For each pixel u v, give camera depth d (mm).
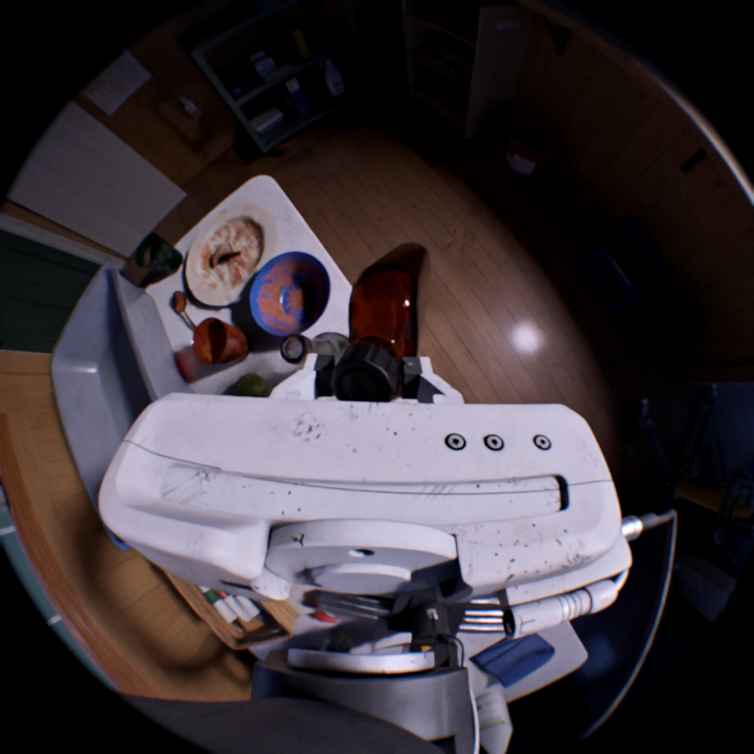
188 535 61
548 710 1013
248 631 524
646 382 1111
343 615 468
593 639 1071
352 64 1225
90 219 1027
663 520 87
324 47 826
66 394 476
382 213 1272
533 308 1189
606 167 874
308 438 104
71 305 967
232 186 1374
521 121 988
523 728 849
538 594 71
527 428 112
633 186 809
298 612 520
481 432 110
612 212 1027
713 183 433
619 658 1019
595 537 73
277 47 820
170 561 65
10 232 560
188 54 636
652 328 974
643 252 961
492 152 1218
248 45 797
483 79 829
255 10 500
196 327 545
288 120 1195
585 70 559
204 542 60
